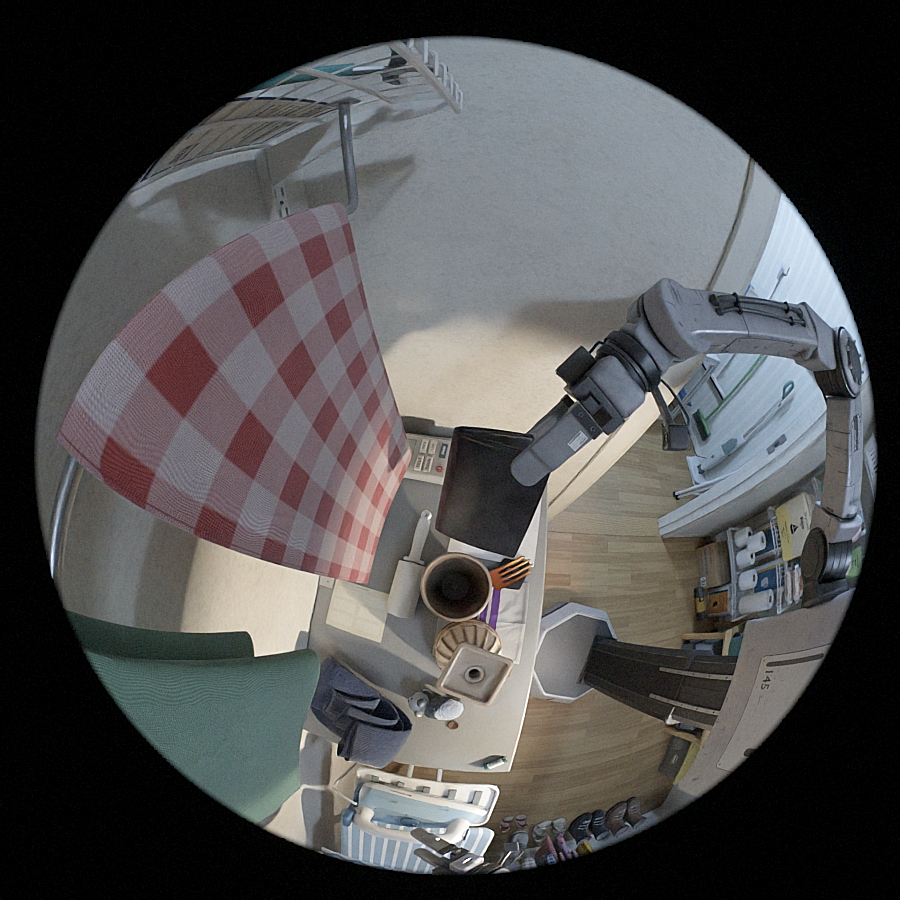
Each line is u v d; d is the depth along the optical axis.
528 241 0.257
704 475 1.505
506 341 0.415
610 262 0.249
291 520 0.148
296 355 0.131
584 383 0.183
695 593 1.043
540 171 0.164
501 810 0.400
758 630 0.128
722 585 1.022
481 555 0.489
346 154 0.093
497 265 0.298
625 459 1.598
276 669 0.101
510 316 0.371
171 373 0.053
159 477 0.052
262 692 0.080
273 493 0.129
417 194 0.213
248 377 0.097
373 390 0.247
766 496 0.660
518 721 0.305
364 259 0.304
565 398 0.274
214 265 0.055
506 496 0.242
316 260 0.118
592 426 0.182
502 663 0.254
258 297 0.087
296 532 0.154
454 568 0.446
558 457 0.200
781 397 0.656
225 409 0.086
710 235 0.136
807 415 0.297
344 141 0.080
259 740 0.057
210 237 0.105
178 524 0.061
